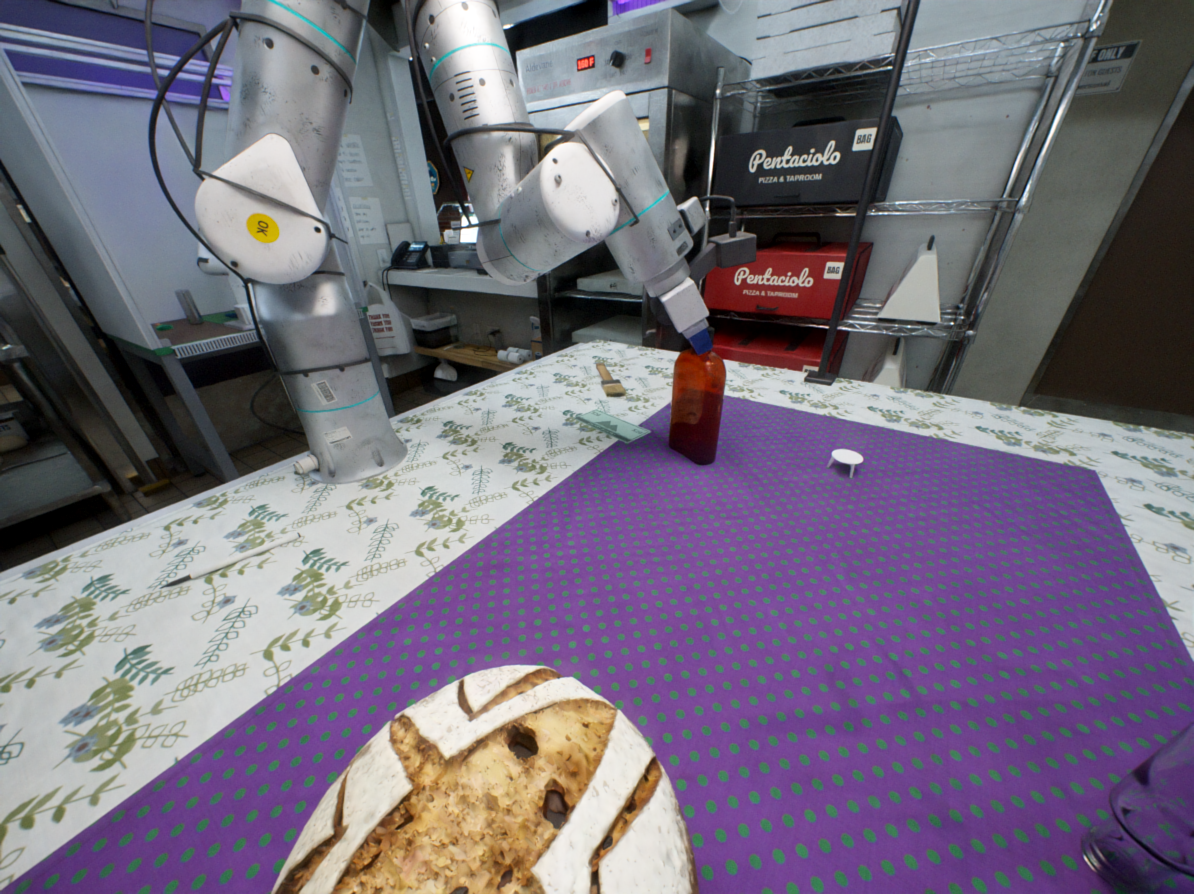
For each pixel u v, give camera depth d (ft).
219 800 1.040
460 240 9.806
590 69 4.472
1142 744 1.080
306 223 1.604
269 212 1.547
